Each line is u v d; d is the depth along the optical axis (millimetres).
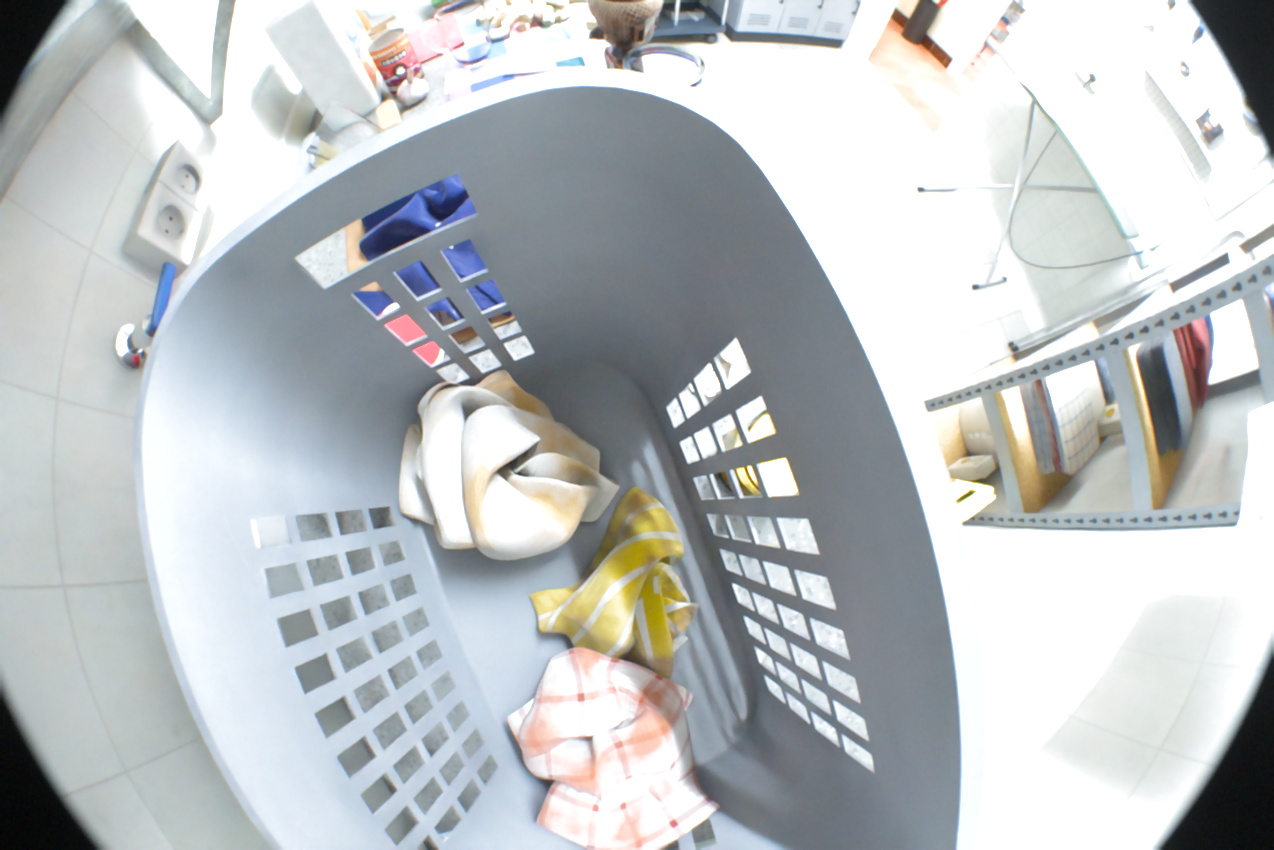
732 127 137
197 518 136
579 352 379
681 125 149
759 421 315
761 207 142
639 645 303
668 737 262
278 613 168
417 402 348
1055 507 618
